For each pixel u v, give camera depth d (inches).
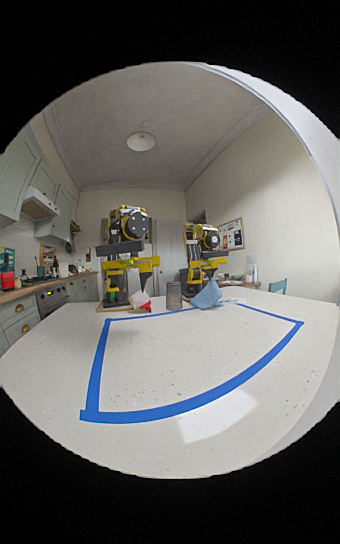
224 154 58.87
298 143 14.77
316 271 26.16
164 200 116.94
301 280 32.48
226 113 27.70
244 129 35.18
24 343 6.10
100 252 11.37
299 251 32.74
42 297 25.51
